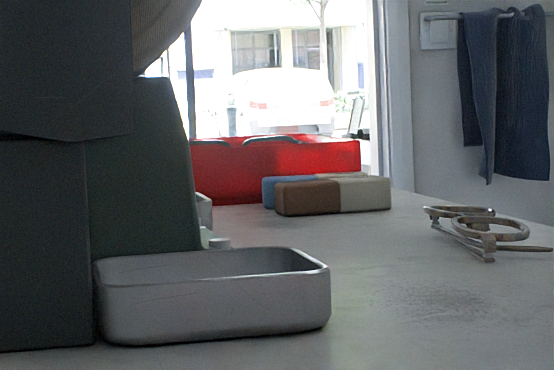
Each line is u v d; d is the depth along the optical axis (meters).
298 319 0.475
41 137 0.455
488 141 2.651
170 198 0.600
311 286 0.476
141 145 0.595
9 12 0.448
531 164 2.715
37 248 0.465
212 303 0.467
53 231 0.466
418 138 2.734
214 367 0.427
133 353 0.456
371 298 0.552
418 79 2.723
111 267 0.542
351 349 0.447
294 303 0.474
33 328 0.467
